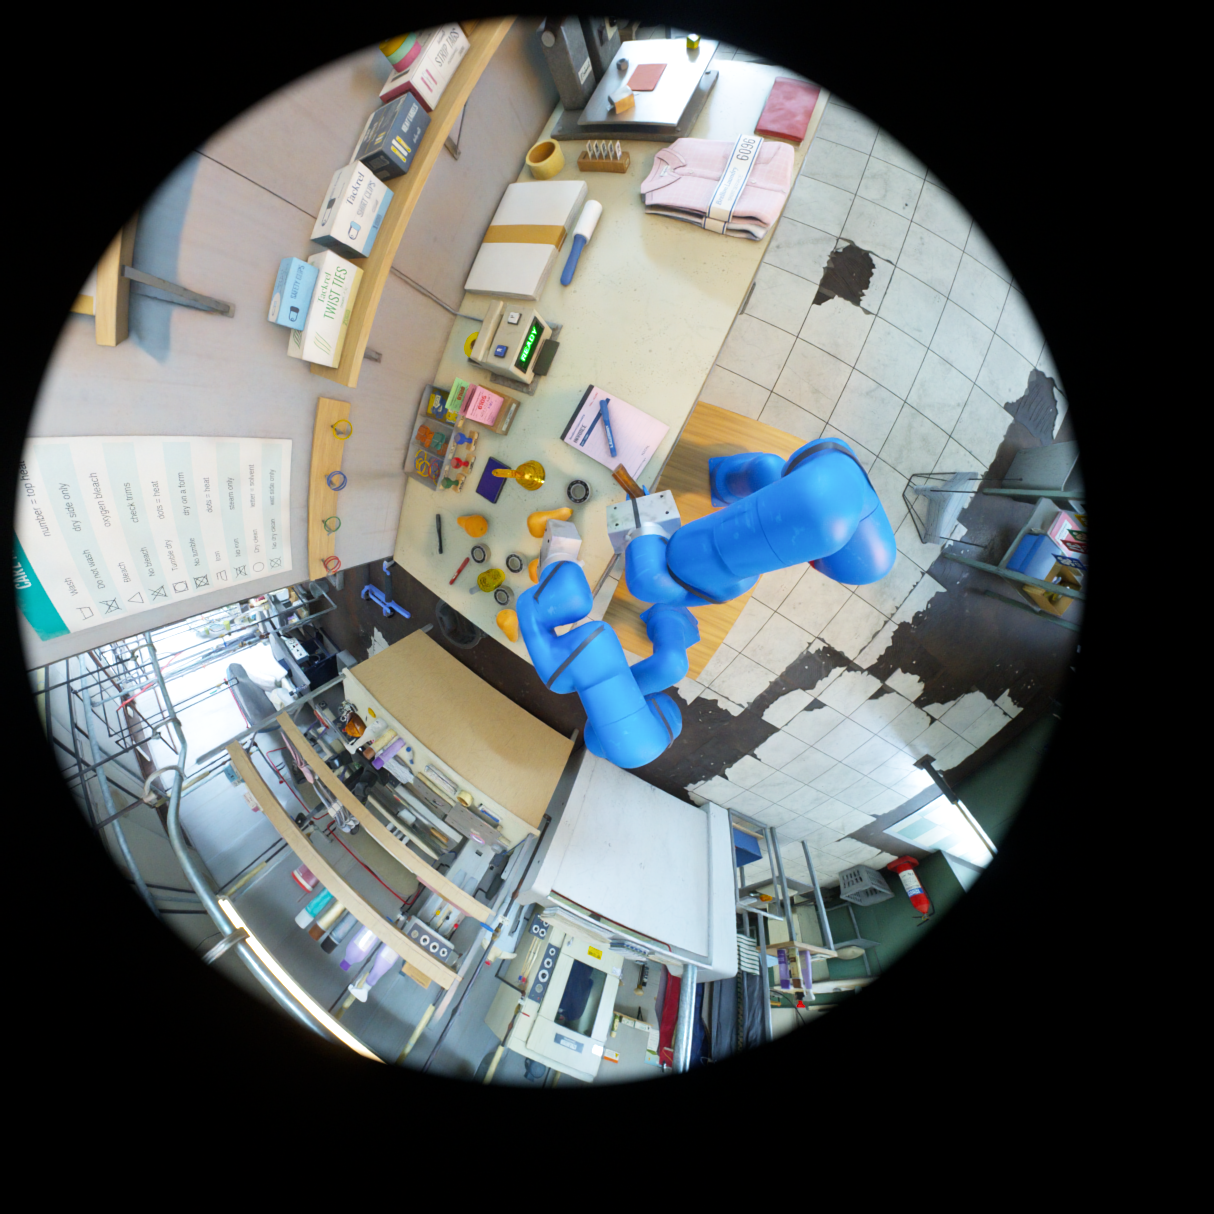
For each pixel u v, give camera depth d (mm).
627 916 902
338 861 1934
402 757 1561
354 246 283
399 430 738
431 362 693
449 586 903
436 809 2517
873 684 1082
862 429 902
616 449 588
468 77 160
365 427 635
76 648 188
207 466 343
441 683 1882
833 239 685
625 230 442
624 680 313
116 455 201
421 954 561
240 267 230
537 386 627
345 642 3366
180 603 372
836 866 1321
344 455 623
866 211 557
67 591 170
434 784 1483
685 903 993
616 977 1277
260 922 1073
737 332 1030
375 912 634
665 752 1751
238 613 2802
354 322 353
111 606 242
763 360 1020
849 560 203
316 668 3178
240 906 1084
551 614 381
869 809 1156
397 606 2428
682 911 950
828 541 157
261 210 199
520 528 740
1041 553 380
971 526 722
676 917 917
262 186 177
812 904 1383
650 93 249
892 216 507
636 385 542
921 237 479
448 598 920
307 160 192
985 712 737
